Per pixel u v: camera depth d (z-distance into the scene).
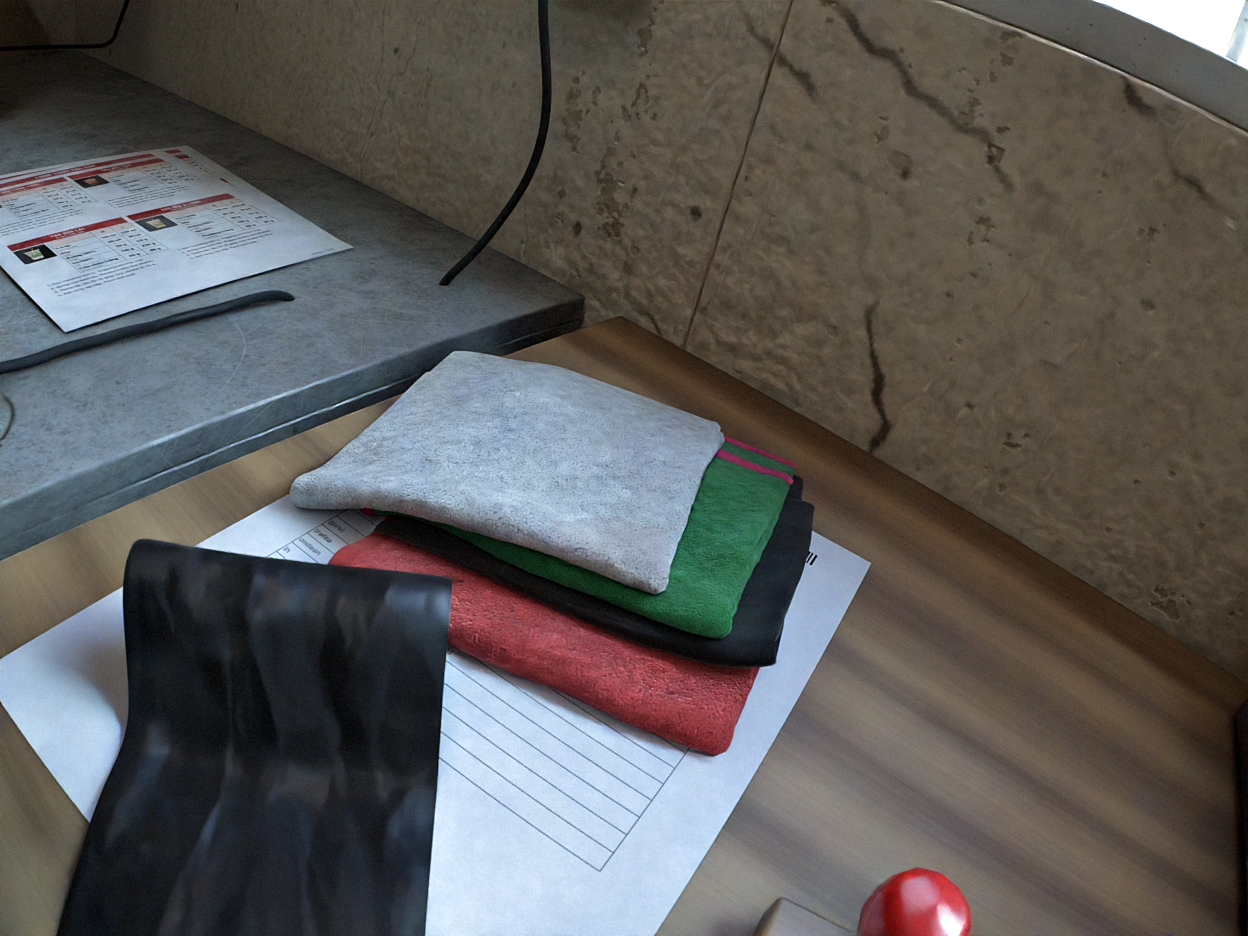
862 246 0.413
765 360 0.475
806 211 0.424
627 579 0.264
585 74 0.470
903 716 0.285
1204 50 0.283
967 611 0.349
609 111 0.471
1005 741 0.285
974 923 0.214
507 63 0.500
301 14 0.602
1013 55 0.329
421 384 0.376
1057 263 0.356
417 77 0.551
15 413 0.284
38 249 0.400
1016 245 0.365
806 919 0.189
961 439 0.420
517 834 0.208
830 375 0.454
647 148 0.466
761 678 0.284
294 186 0.581
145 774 0.183
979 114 0.350
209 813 0.181
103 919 0.147
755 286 0.460
